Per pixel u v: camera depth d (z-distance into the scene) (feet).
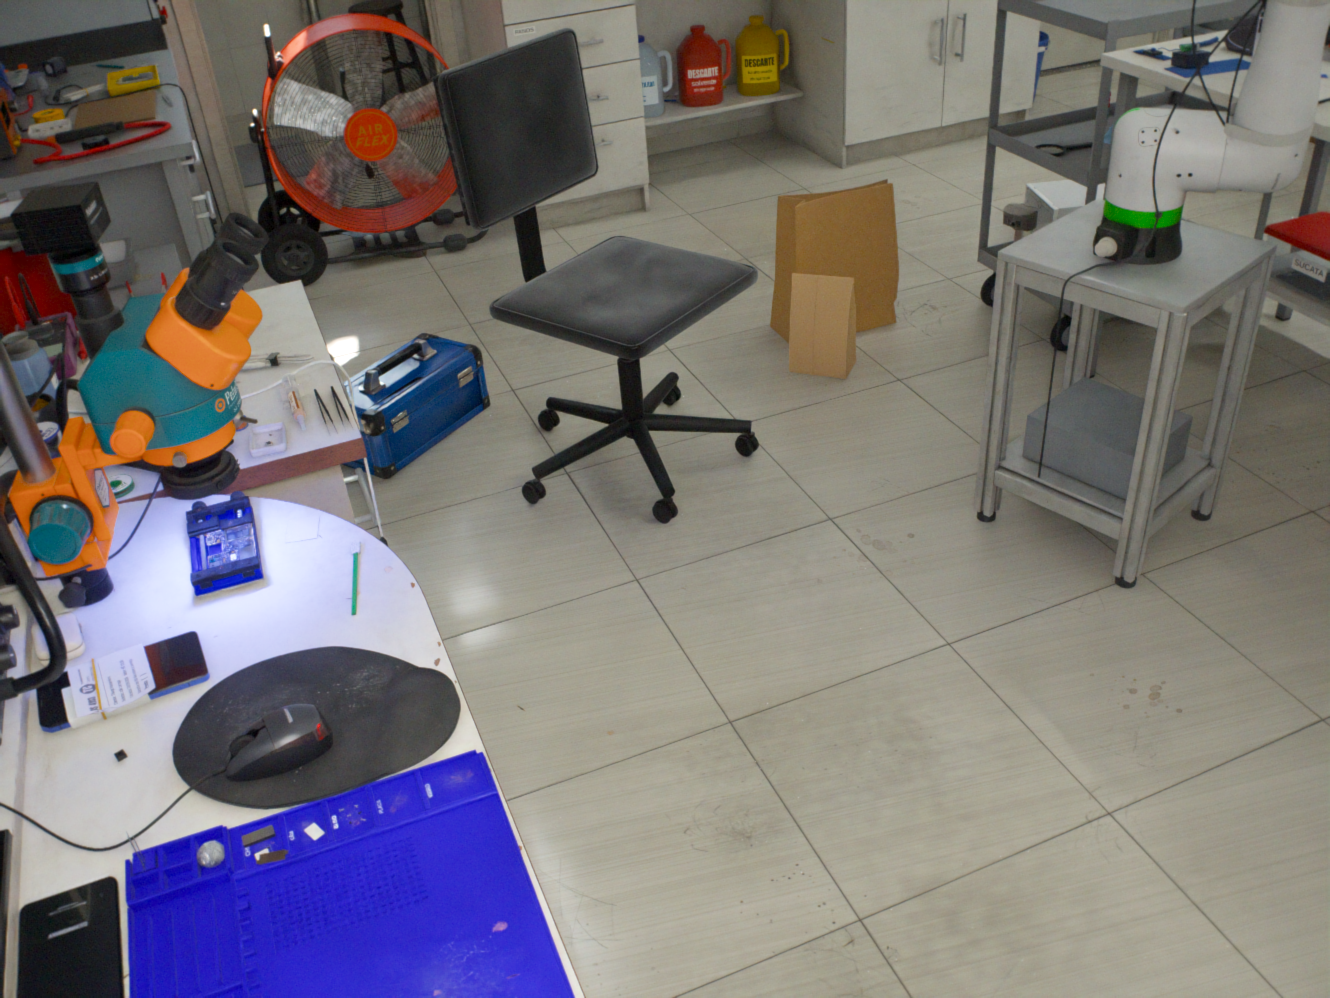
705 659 7.279
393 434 9.167
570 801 6.422
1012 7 9.350
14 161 7.570
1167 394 6.673
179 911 2.965
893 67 13.733
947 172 13.909
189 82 12.689
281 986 2.767
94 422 3.611
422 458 9.468
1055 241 7.187
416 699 3.464
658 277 8.328
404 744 3.334
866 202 10.209
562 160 8.429
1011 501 8.395
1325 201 12.457
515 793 6.498
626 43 12.391
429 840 3.101
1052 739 6.528
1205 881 5.688
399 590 4.009
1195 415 9.155
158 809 3.268
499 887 2.961
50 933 2.908
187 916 2.951
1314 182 9.583
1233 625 7.167
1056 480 7.716
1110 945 5.447
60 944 2.879
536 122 8.178
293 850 3.104
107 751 3.470
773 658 7.240
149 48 10.685
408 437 9.322
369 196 14.712
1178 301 6.416
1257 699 6.646
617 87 12.601
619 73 12.530
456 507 8.856
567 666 7.319
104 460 3.781
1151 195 6.625
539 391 10.236
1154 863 5.799
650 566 8.088
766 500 8.630
